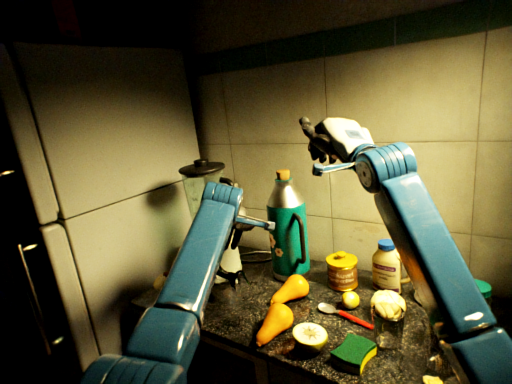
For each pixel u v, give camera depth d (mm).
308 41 1099
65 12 1066
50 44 973
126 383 413
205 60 1336
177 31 1373
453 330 547
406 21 941
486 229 979
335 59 1069
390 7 954
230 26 1238
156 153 1275
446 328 557
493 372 512
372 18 985
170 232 1356
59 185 1020
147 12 1429
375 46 999
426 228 594
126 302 1229
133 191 1213
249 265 1314
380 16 973
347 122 817
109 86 1115
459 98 925
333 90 1100
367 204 1146
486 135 916
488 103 895
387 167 630
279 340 913
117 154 1155
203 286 588
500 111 887
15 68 925
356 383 762
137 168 1218
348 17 1019
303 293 1055
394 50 976
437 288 564
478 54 878
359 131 796
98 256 1133
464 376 536
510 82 861
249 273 1257
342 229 1222
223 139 1399
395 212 610
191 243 648
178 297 559
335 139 771
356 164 687
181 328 511
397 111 1016
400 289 1045
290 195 1107
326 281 1156
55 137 1001
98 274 1138
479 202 969
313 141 827
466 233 1010
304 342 829
